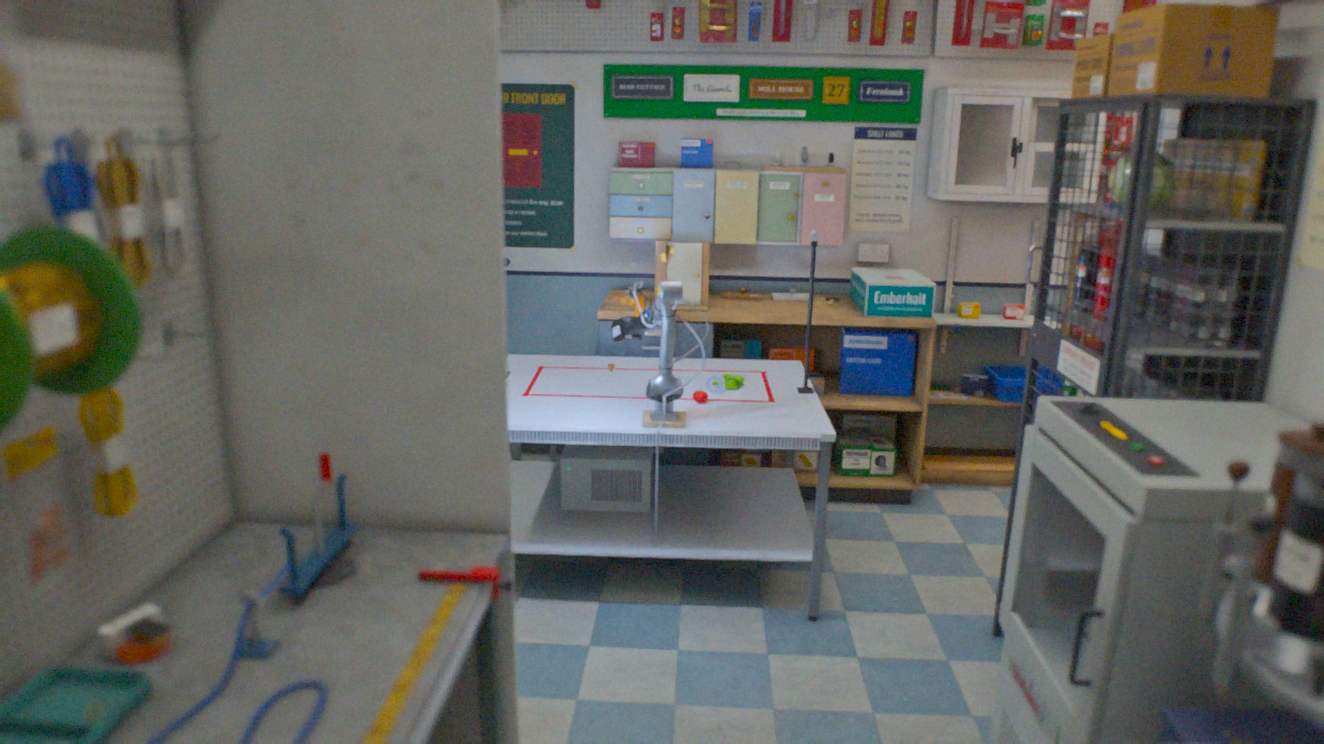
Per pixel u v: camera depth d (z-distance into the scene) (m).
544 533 3.310
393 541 1.844
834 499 4.214
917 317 3.920
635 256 4.472
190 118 1.718
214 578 1.673
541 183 4.404
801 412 3.192
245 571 1.703
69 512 1.409
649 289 4.511
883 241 4.379
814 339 4.520
